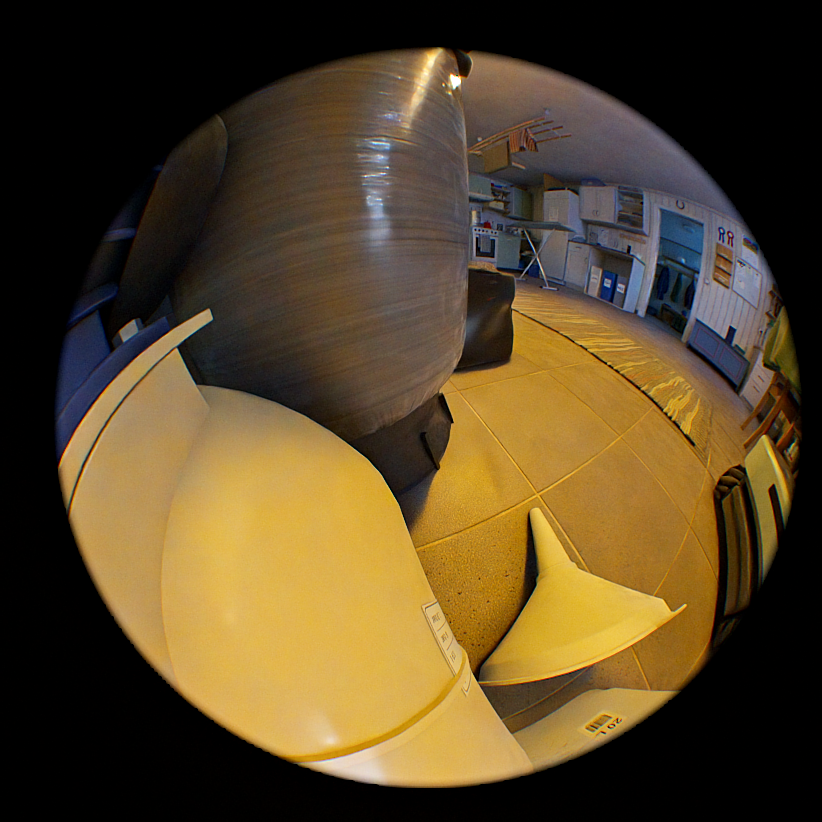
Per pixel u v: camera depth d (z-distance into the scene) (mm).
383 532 83
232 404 61
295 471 65
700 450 295
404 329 153
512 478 334
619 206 1201
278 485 55
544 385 529
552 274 2912
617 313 1652
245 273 75
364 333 136
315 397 148
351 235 90
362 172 63
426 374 197
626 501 266
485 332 548
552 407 462
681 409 431
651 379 574
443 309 173
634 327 1277
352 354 141
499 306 541
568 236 2203
